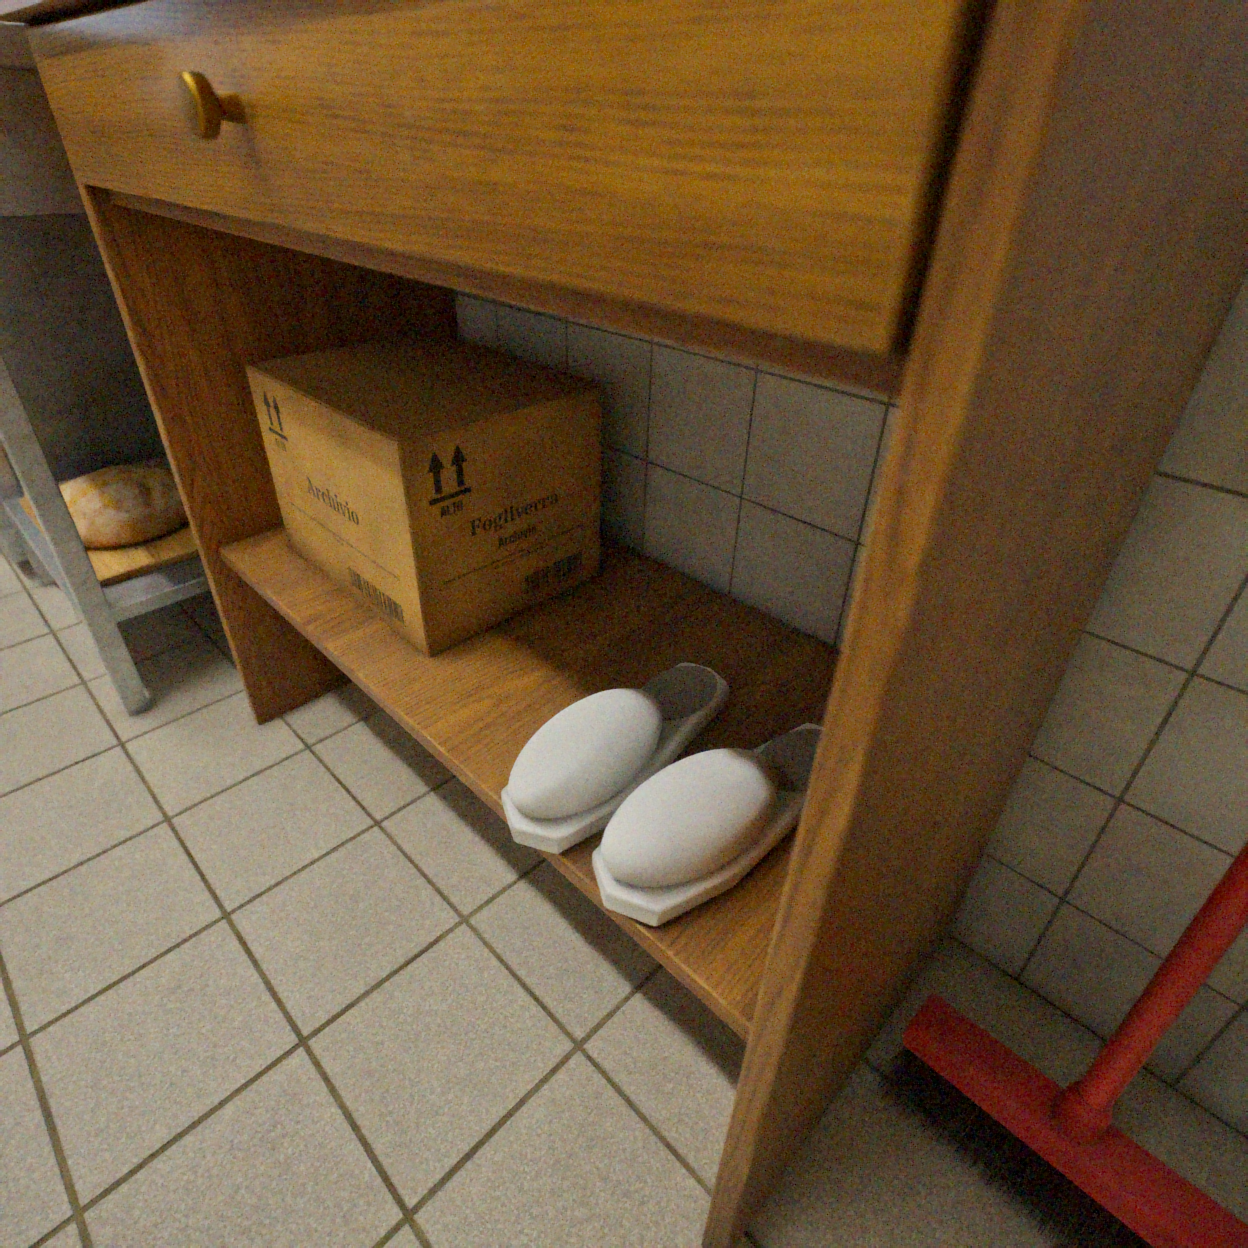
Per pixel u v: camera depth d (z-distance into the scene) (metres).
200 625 1.406
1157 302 0.339
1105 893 0.721
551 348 1.002
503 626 0.862
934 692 0.336
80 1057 0.759
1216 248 0.382
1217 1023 0.690
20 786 1.062
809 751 0.657
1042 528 0.359
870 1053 0.769
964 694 0.386
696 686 0.731
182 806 1.034
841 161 0.213
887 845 0.402
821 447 0.762
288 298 0.947
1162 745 0.632
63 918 0.888
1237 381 0.509
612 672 0.793
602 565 0.983
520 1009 0.803
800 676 0.791
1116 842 0.693
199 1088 0.735
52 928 0.878
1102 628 0.631
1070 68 0.177
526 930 0.883
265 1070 0.751
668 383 0.878
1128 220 0.258
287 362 0.886
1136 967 0.727
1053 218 0.208
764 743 0.705
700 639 0.845
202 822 1.011
